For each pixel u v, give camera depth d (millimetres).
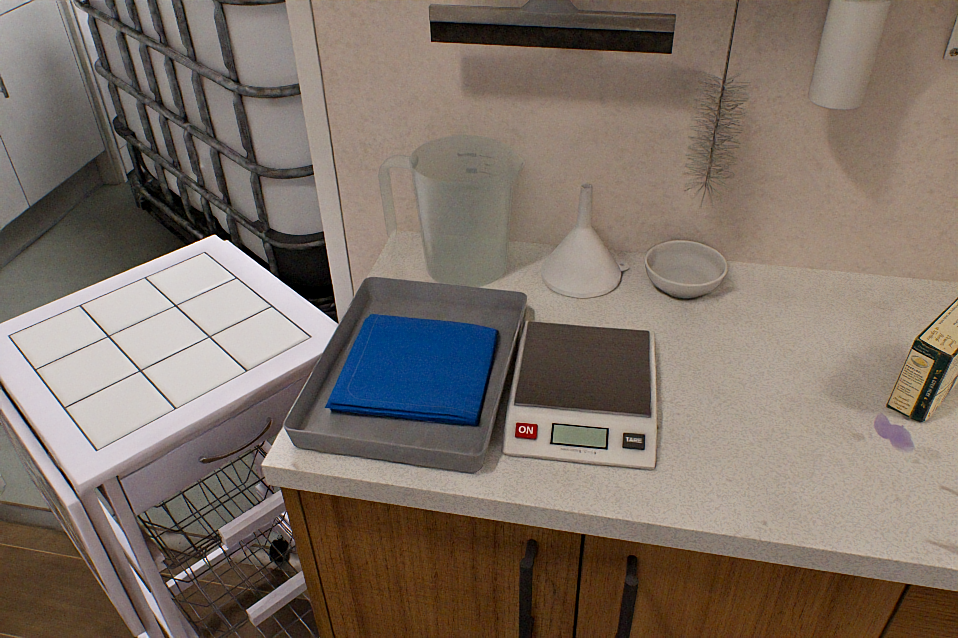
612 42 806
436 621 870
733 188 923
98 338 1071
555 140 933
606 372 786
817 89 780
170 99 2306
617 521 678
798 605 728
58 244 2757
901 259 934
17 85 2547
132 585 1000
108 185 3095
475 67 899
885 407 774
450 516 753
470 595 826
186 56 2040
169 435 928
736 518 673
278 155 1998
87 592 1661
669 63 852
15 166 2575
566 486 704
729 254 976
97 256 2691
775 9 799
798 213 926
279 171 1982
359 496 730
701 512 679
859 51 741
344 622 912
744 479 706
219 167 2221
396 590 849
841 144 867
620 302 918
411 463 723
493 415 734
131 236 2789
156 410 961
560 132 925
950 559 637
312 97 962
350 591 869
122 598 986
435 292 909
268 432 1048
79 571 1702
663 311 903
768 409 775
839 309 899
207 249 1241
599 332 836
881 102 832
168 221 2866
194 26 1971
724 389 799
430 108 940
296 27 912
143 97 2382
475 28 826
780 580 712
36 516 1818
